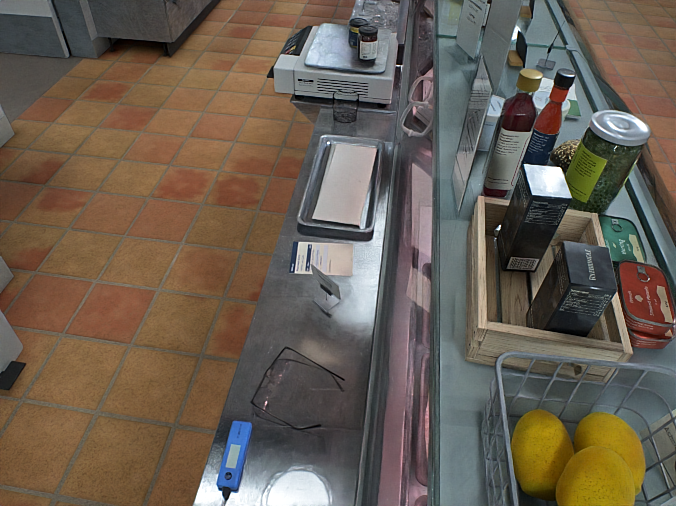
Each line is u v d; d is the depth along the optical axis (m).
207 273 2.343
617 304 0.588
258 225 2.586
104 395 1.895
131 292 2.248
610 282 0.508
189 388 1.929
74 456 1.728
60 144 3.033
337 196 1.344
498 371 0.473
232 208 2.674
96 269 2.336
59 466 1.700
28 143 3.030
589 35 4.529
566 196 0.605
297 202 1.337
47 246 2.428
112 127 3.181
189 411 1.861
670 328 0.608
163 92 3.514
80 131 3.138
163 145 3.059
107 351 2.028
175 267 2.362
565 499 0.430
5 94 3.433
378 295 1.126
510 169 0.780
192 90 3.546
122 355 2.018
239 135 3.165
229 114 3.338
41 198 2.677
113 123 3.214
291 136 3.174
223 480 0.814
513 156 0.763
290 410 0.922
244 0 4.821
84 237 2.481
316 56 1.667
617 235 0.745
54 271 2.317
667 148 3.245
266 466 0.849
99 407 1.860
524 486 0.472
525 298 0.671
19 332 2.075
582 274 0.515
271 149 3.067
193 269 2.358
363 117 1.652
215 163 2.947
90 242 2.458
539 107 0.902
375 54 1.636
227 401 0.930
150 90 3.528
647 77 3.971
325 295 1.113
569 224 0.712
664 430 0.521
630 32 4.627
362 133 1.584
